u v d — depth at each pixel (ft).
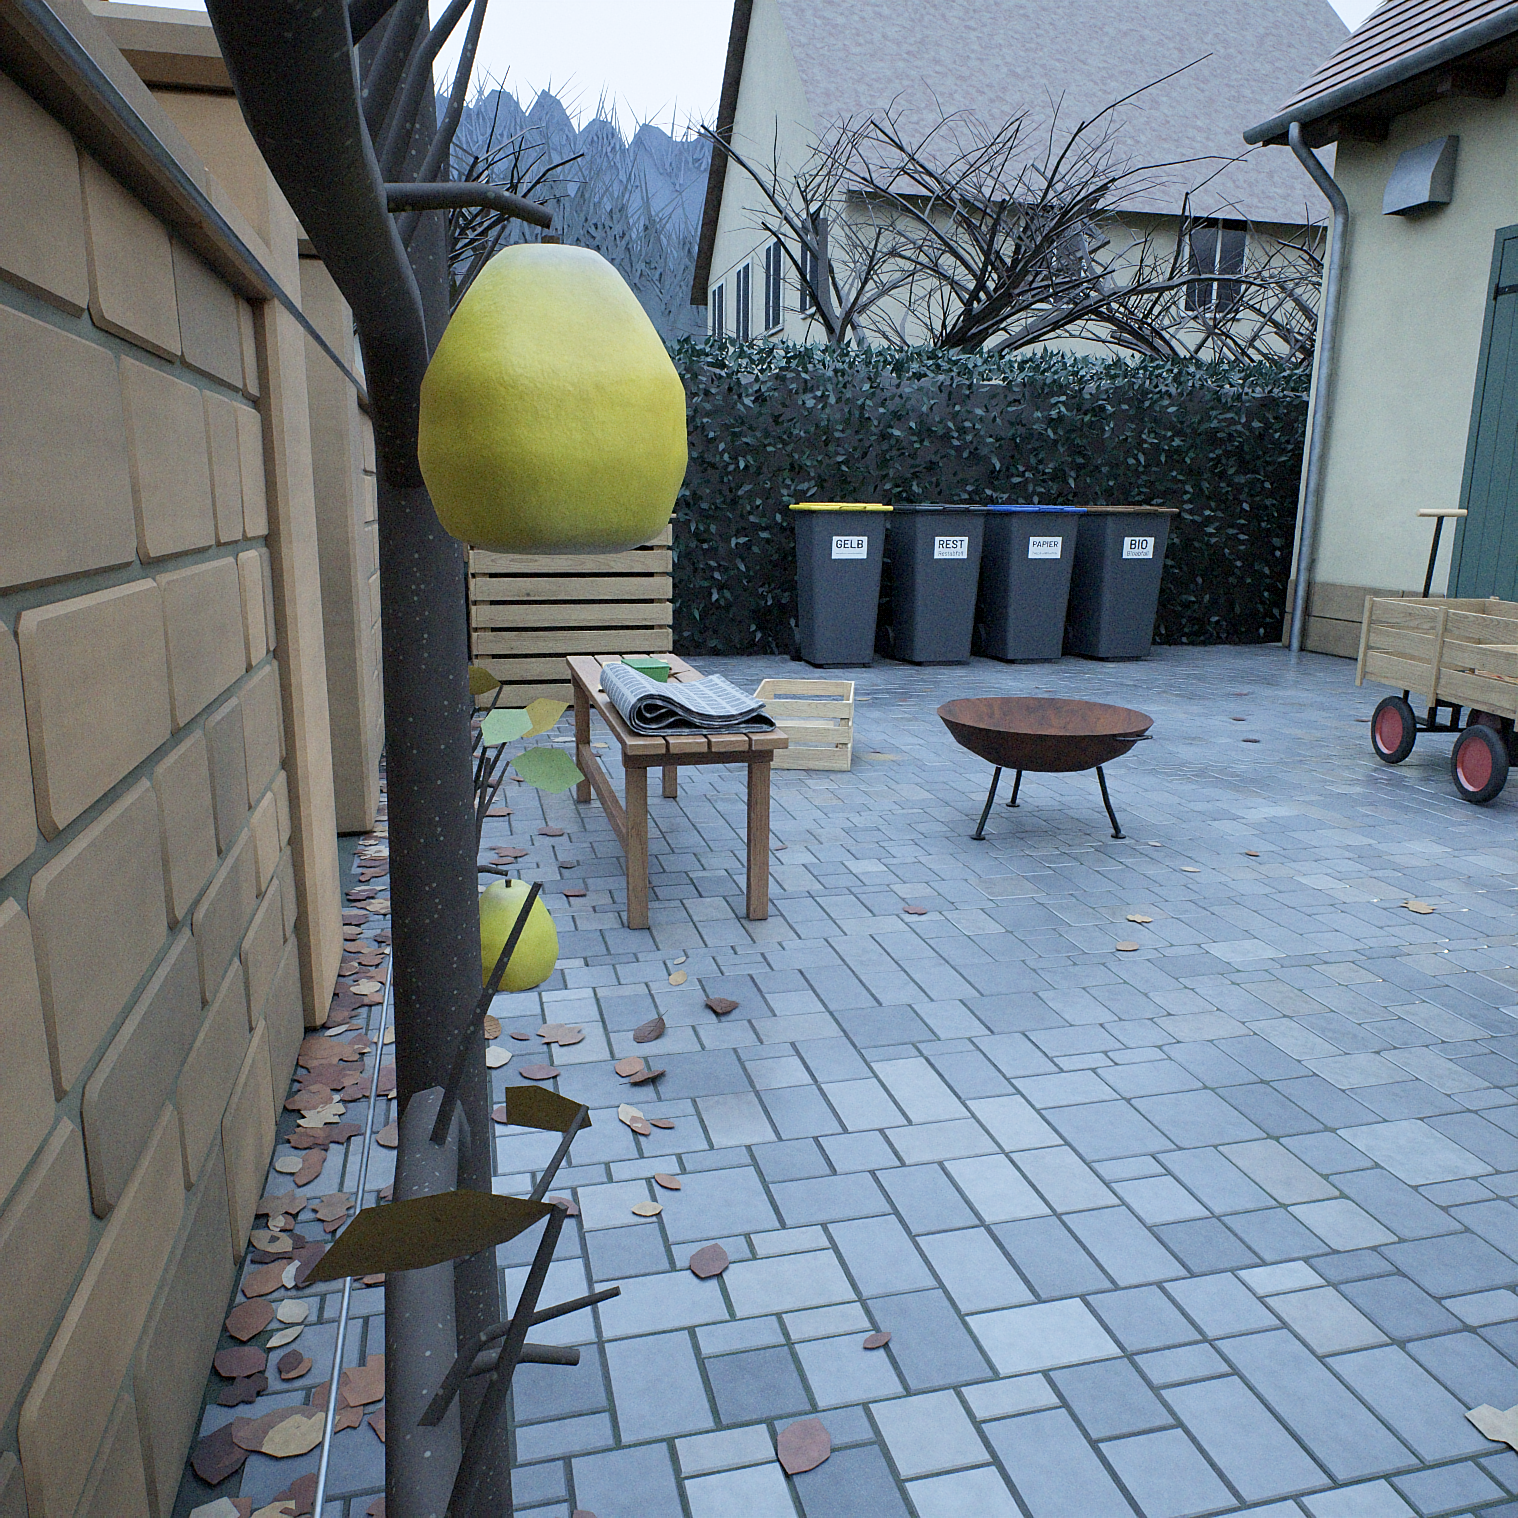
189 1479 3.806
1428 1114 6.164
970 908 9.218
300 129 0.735
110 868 3.269
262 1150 5.351
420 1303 1.461
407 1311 1.453
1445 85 20.137
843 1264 4.911
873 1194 5.394
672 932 8.623
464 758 2.202
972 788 13.041
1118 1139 5.883
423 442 1.158
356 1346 4.398
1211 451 25.609
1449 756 15.015
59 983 2.831
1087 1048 6.866
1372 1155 5.763
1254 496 25.757
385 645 2.130
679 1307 4.631
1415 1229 5.177
